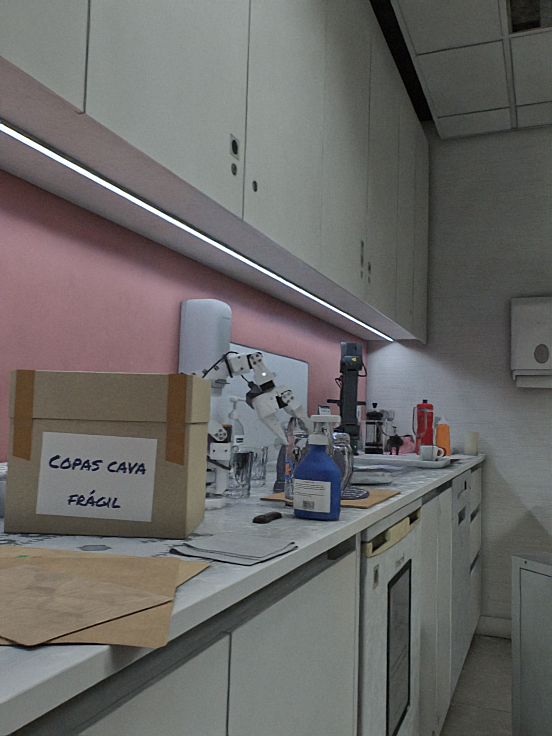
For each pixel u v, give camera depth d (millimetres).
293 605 849
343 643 1059
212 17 1234
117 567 674
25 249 1241
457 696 2532
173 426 851
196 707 614
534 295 3316
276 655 796
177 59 1117
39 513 851
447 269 3487
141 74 1017
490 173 3443
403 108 2885
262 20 1451
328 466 1044
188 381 854
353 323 2961
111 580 622
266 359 2269
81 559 702
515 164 3400
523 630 1554
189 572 665
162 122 1073
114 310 1496
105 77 934
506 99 3090
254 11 1411
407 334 3286
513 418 3307
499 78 2904
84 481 851
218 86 1256
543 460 3241
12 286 1210
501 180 3420
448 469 2233
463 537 2586
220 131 1264
